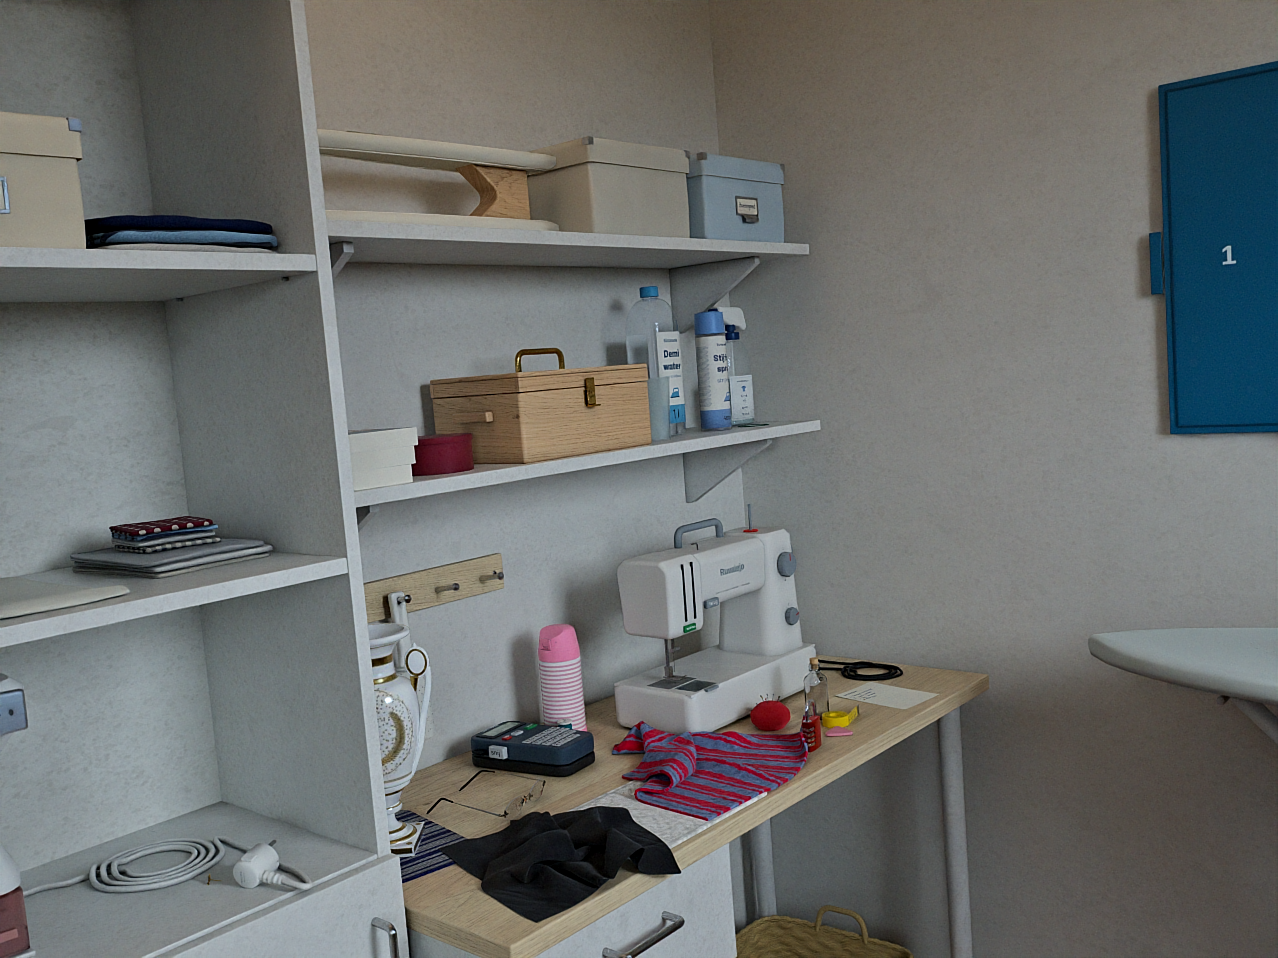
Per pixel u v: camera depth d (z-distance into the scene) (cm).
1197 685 162.3
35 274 113.8
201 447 152.0
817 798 251.7
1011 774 221.8
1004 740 221.9
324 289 131.4
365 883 133.6
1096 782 211.3
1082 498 206.6
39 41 141.8
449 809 169.5
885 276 226.1
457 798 173.8
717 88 245.9
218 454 149.5
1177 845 203.3
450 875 146.7
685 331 236.0
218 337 146.1
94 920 125.5
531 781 178.6
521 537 205.4
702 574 197.2
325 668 139.6
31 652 141.4
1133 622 203.5
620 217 189.2
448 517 193.1
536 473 173.4
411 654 154.2
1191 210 187.9
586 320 217.5
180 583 124.2
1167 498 197.3
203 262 120.8
